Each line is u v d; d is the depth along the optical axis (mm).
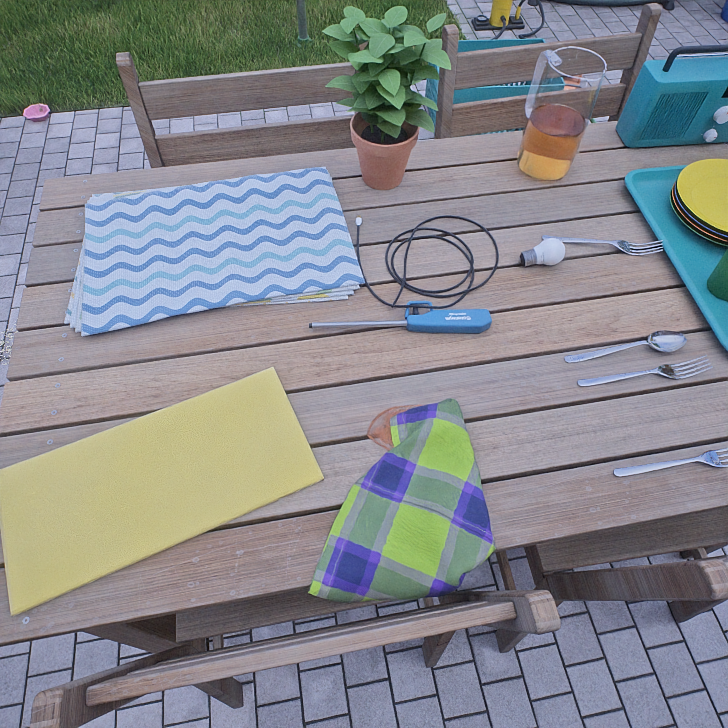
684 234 957
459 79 1125
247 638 1273
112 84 2426
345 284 868
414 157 1063
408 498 685
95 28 2633
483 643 1275
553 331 843
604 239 951
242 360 805
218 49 2634
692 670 1253
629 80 1211
